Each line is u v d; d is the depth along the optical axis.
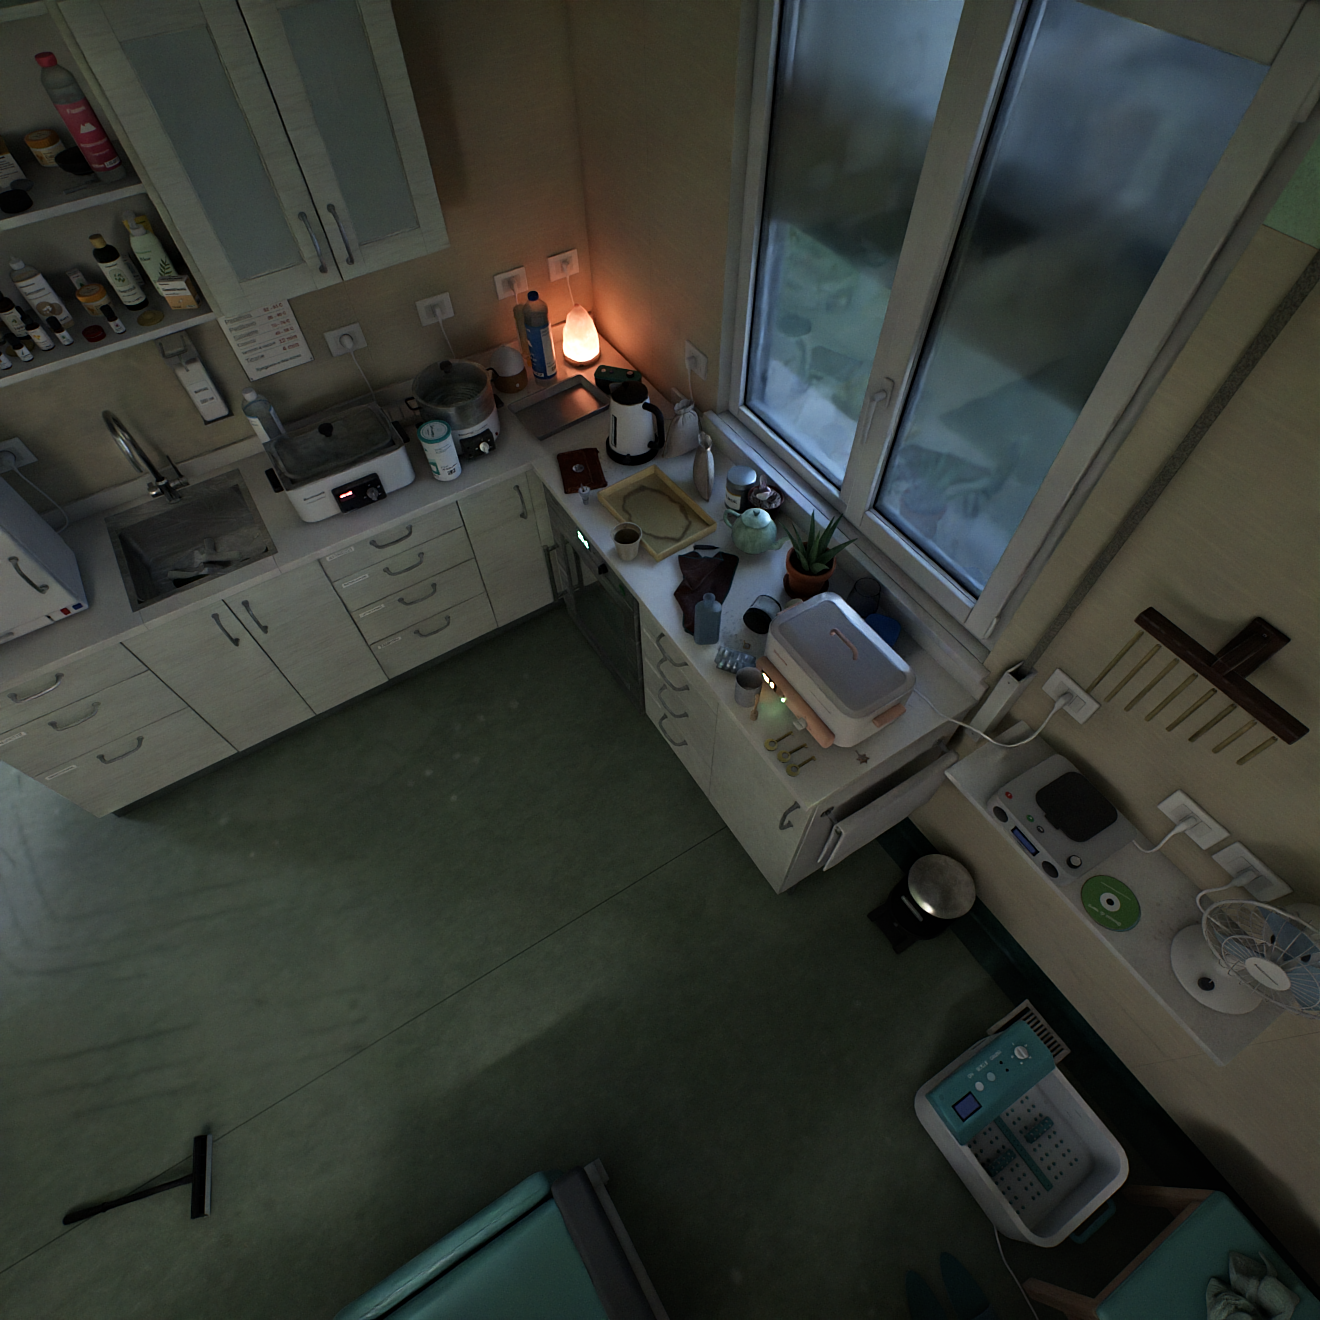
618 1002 2.361
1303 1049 1.558
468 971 2.423
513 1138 2.167
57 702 2.184
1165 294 1.140
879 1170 2.104
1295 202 0.943
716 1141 2.151
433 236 2.024
